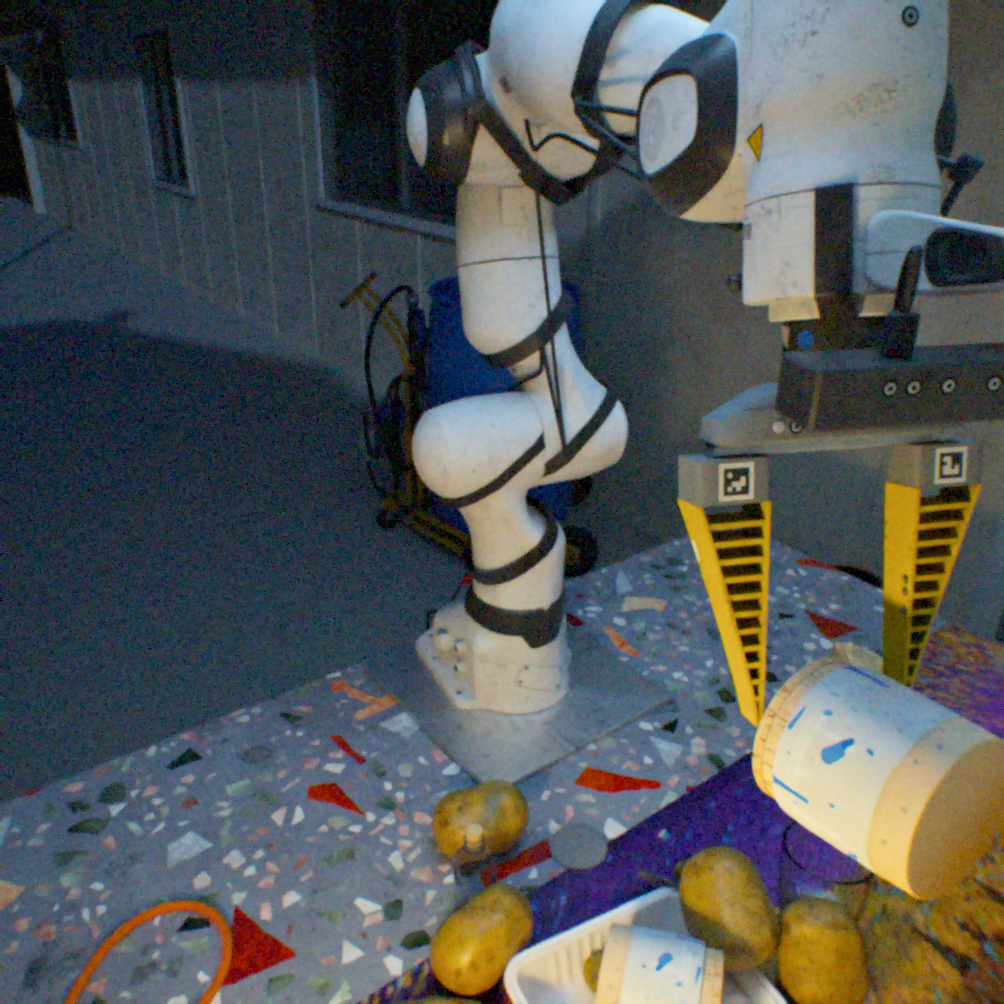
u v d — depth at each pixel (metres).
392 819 0.903
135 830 0.882
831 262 0.375
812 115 0.374
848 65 0.361
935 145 0.467
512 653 1.026
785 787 0.422
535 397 0.935
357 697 1.084
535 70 0.632
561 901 0.814
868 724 0.398
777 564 1.421
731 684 1.125
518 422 0.909
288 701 1.074
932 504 0.439
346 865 0.848
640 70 0.610
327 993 0.727
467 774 0.965
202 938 0.771
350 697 1.084
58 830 0.879
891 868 0.381
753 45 0.394
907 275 0.336
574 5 0.606
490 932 0.703
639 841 0.882
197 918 0.790
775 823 0.908
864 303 0.389
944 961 0.765
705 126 0.421
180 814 0.903
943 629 1.249
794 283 0.388
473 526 0.970
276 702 1.071
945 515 0.455
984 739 0.381
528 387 0.952
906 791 0.373
